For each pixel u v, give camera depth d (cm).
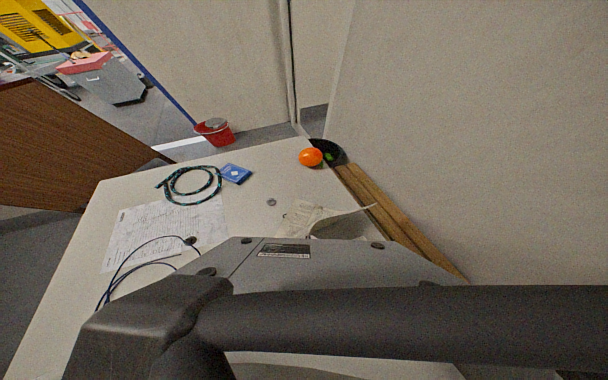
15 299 90.4
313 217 30.9
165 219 34.2
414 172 49.1
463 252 45.0
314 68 118.4
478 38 25.9
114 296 26.2
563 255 27.3
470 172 35.0
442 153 38.9
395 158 53.9
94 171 99.5
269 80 127.7
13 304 88.9
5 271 101.0
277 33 100.6
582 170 22.2
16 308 87.6
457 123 33.5
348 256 5.5
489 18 24.1
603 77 18.5
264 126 174.3
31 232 117.3
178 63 101.9
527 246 31.3
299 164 40.6
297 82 125.4
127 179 43.1
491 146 30.0
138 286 26.8
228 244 6.9
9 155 72.2
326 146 89.0
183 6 80.5
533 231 29.6
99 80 204.0
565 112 21.6
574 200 23.9
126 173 114.8
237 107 143.2
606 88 18.6
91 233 33.8
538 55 21.7
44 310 25.9
